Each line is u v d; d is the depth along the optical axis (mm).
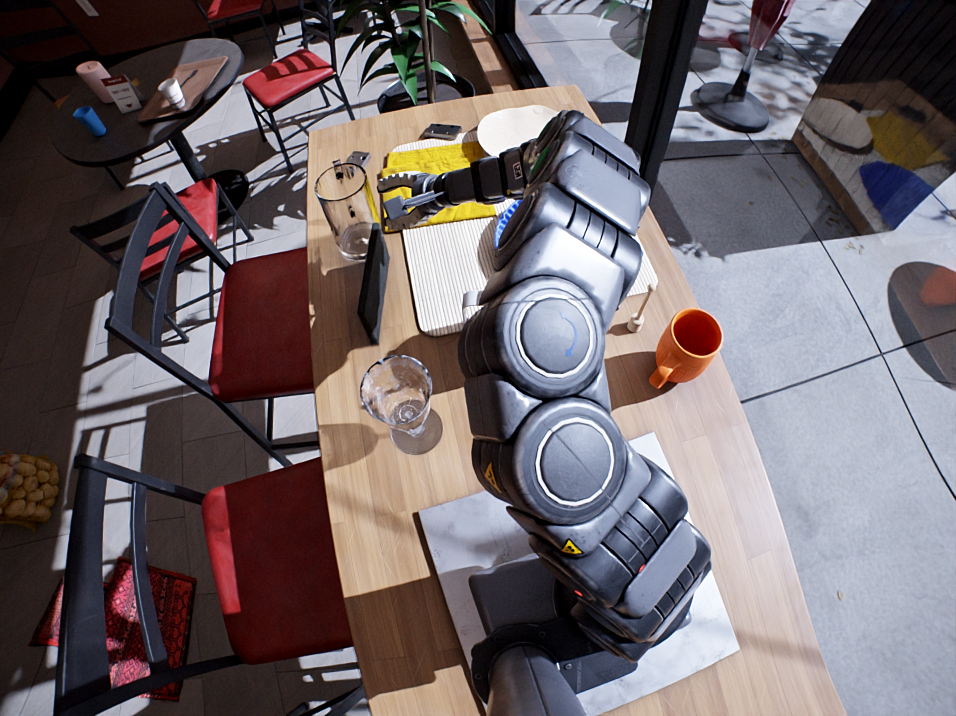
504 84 2182
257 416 1798
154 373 1883
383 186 674
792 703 495
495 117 926
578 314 225
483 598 407
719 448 657
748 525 607
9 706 1327
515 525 611
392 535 616
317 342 740
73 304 2072
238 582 836
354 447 668
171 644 1387
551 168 266
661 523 236
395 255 807
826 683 502
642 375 708
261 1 2617
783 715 489
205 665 682
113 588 1464
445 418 685
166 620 1423
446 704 518
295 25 3220
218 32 3182
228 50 1759
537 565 419
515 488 213
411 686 528
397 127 956
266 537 876
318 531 884
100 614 562
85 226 1215
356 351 732
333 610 820
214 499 914
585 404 223
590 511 218
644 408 686
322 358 728
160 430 1767
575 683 364
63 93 3011
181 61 1758
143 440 1746
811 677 507
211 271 2112
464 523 613
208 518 896
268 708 1319
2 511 1421
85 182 2513
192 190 1730
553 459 212
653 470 242
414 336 741
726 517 614
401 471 654
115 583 1473
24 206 2436
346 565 598
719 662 527
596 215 252
